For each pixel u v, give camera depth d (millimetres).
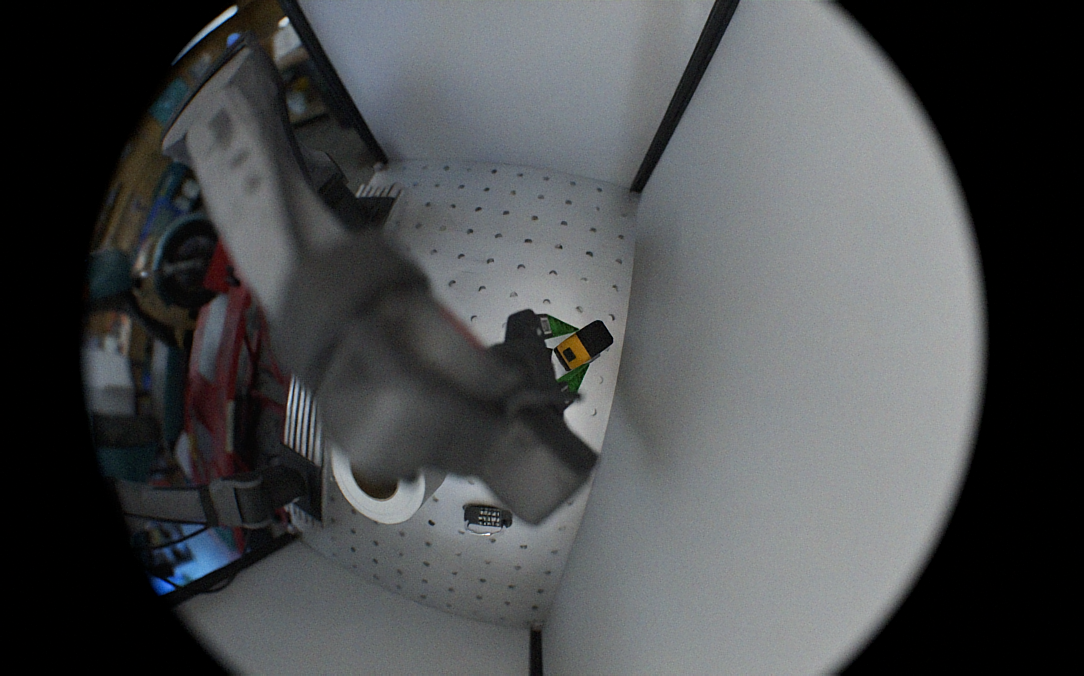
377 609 268
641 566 163
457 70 257
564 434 135
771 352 111
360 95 284
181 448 607
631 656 99
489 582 345
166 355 349
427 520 365
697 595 91
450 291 428
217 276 625
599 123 329
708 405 163
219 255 608
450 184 465
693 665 53
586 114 318
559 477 103
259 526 194
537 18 166
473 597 337
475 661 217
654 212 356
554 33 186
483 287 437
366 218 403
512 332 229
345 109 297
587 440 391
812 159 70
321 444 359
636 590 150
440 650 224
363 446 61
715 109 167
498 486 103
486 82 280
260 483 230
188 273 489
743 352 137
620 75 232
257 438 1067
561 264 436
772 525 72
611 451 340
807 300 87
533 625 315
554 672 176
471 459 101
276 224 57
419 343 64
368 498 273
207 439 584
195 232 445
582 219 451
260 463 1039
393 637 218
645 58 193
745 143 131
